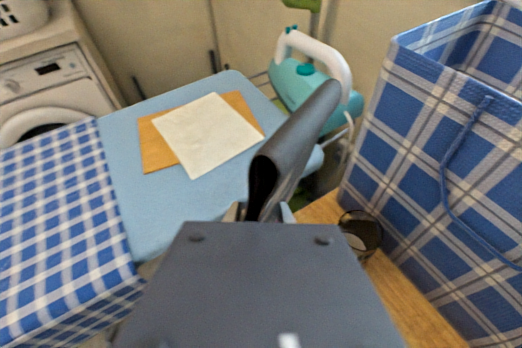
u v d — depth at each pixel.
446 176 0.281
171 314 0.062
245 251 0.088
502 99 0.206
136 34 1.507
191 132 0.508
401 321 0.388
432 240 0.338
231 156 0.463
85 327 0.378
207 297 0.068
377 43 0.706
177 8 1.526
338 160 1.014
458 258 0.313
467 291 0.321
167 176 0.448
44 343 0.349
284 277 0.075
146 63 1.647
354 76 0.832
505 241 0.252
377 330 0.059
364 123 0.359
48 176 0.467
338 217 0.506
